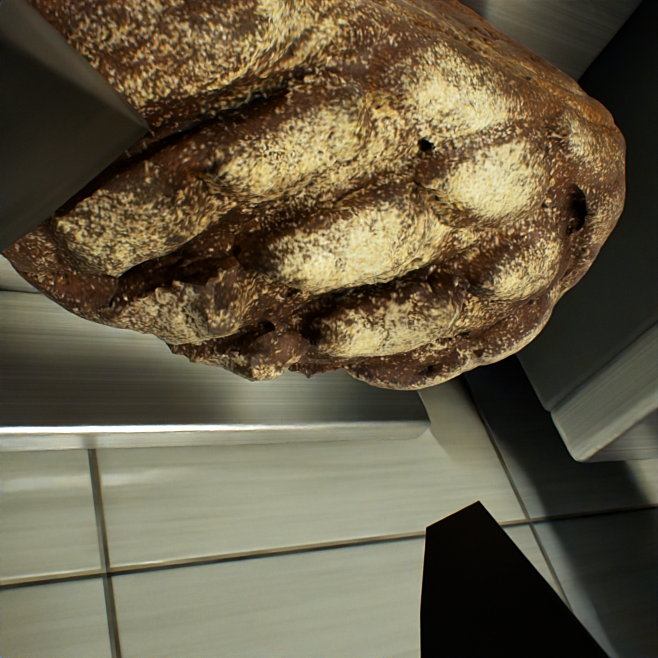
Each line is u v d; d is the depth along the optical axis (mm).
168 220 121
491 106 143
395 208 137
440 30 143
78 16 107
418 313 158
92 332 270
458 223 153
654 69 274
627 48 285
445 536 115
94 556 242
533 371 316
